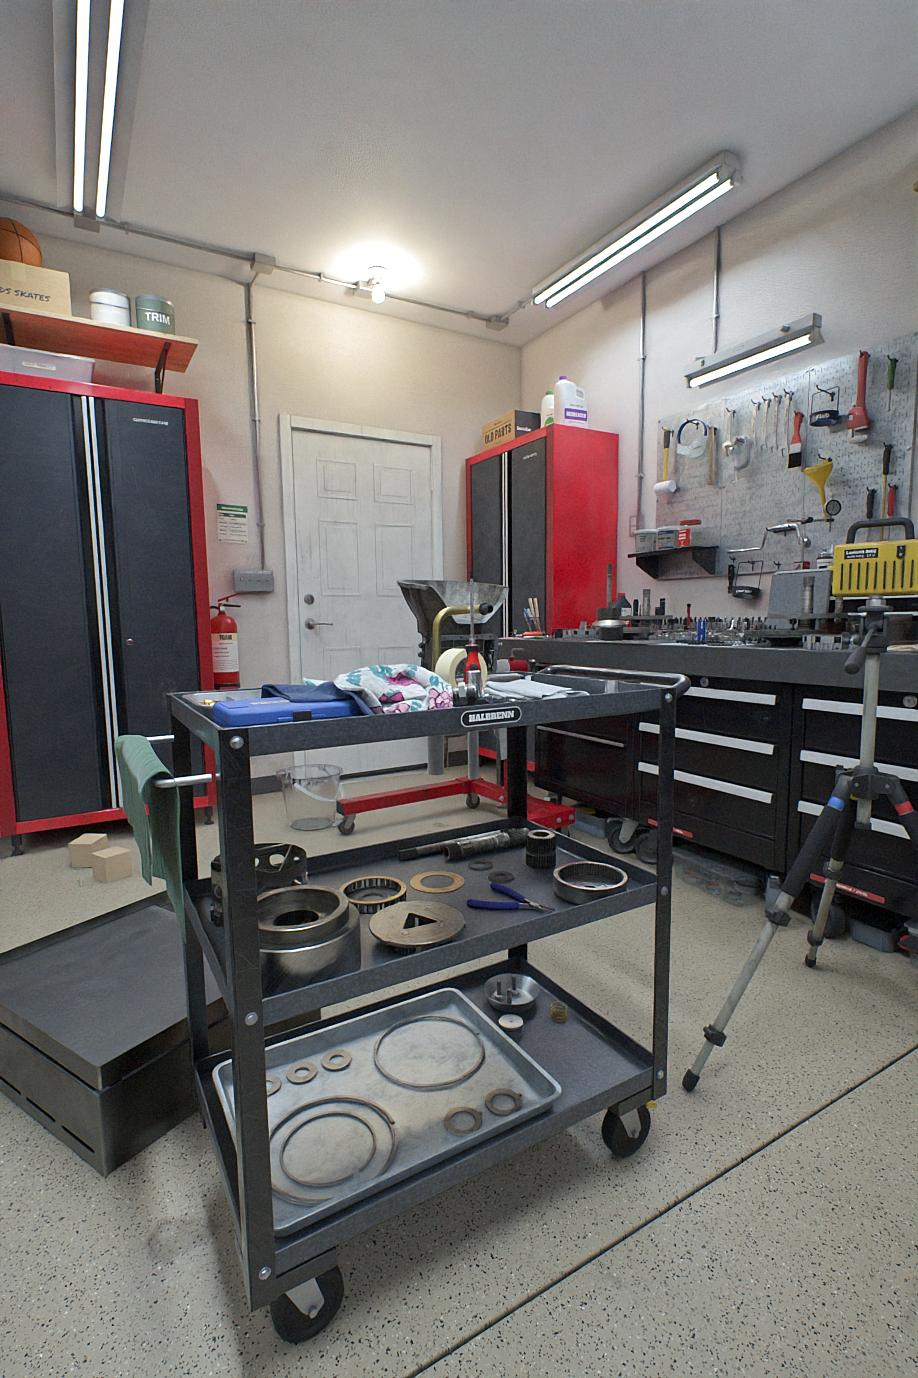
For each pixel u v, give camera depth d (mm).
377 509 3975
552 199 2827
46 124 2362
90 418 2796
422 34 2020
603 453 3623
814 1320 924
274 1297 828
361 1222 885
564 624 3595
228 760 739
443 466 4168
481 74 2171
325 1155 1013
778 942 1987
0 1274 1006
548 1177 1166
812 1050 1495
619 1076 1181
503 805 3437
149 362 3178
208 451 3471
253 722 797
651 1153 1215
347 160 2569
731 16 1974
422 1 1912
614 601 3762
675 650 2337
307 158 2555
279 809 3462
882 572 1324
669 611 3453
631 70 2164
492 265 3350
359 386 3848
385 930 968
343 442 3832
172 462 2965
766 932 1373
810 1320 924
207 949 933
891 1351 884
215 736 748
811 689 1960
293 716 814
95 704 2912
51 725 2823
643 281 3429
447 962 917
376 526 3979
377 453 3943
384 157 2555
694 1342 898
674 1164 1190
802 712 1988
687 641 2324
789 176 2700
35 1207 1121
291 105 2291
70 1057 1205
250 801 756
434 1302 956
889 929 2051
